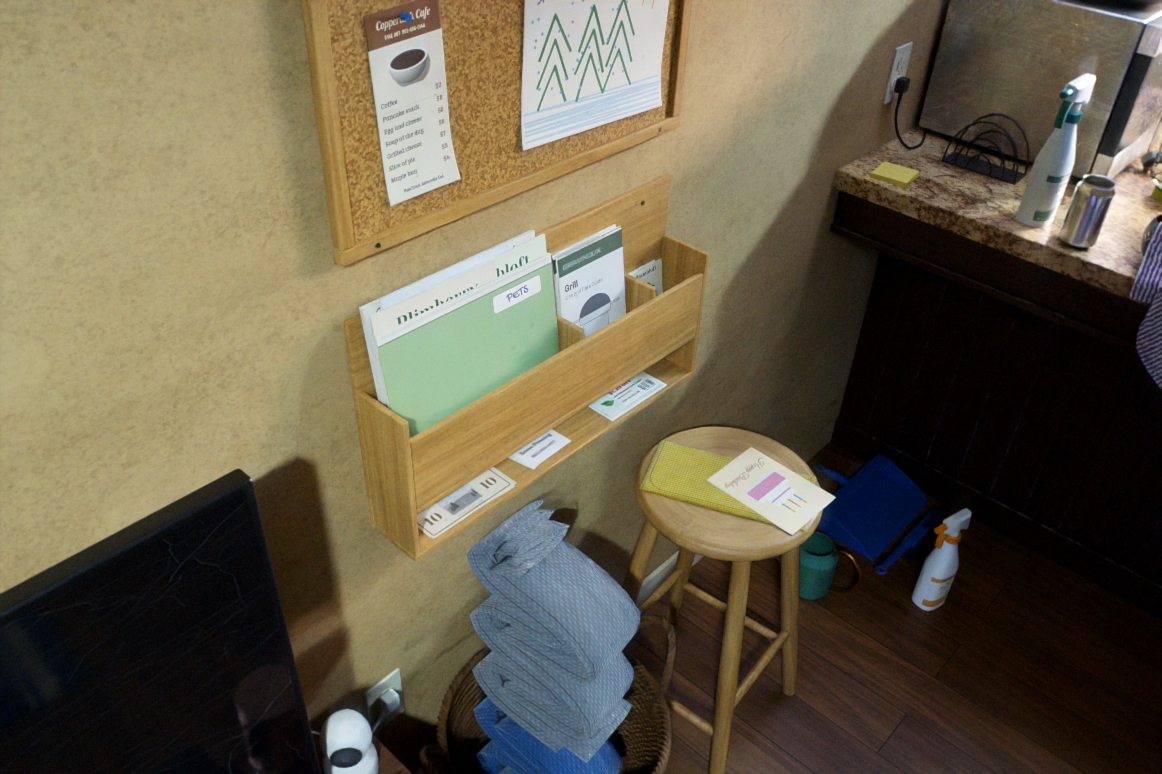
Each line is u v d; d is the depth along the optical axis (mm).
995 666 2122
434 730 1760
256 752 1085
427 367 1230
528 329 1349
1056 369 2171
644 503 1605
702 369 1922
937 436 2471
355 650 1467
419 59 1052
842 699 2039
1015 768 1923
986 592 2294
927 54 2058
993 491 2426
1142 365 2034
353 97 1011
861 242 2033
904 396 2488
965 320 2275
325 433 1213
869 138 2027
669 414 1901
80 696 858
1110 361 2078
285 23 926
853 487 2476
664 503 1603
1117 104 1852
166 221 925
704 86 1494
